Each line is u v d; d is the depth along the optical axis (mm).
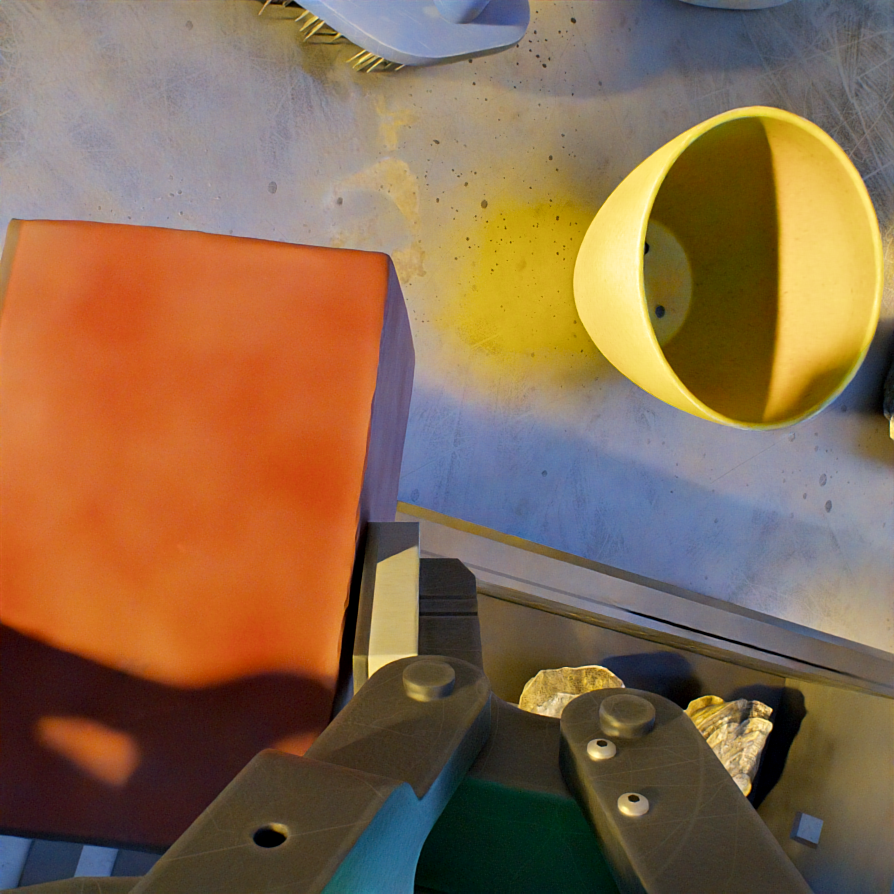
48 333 143
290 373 142
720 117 350
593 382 420
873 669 395
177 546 137
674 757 101
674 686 439
